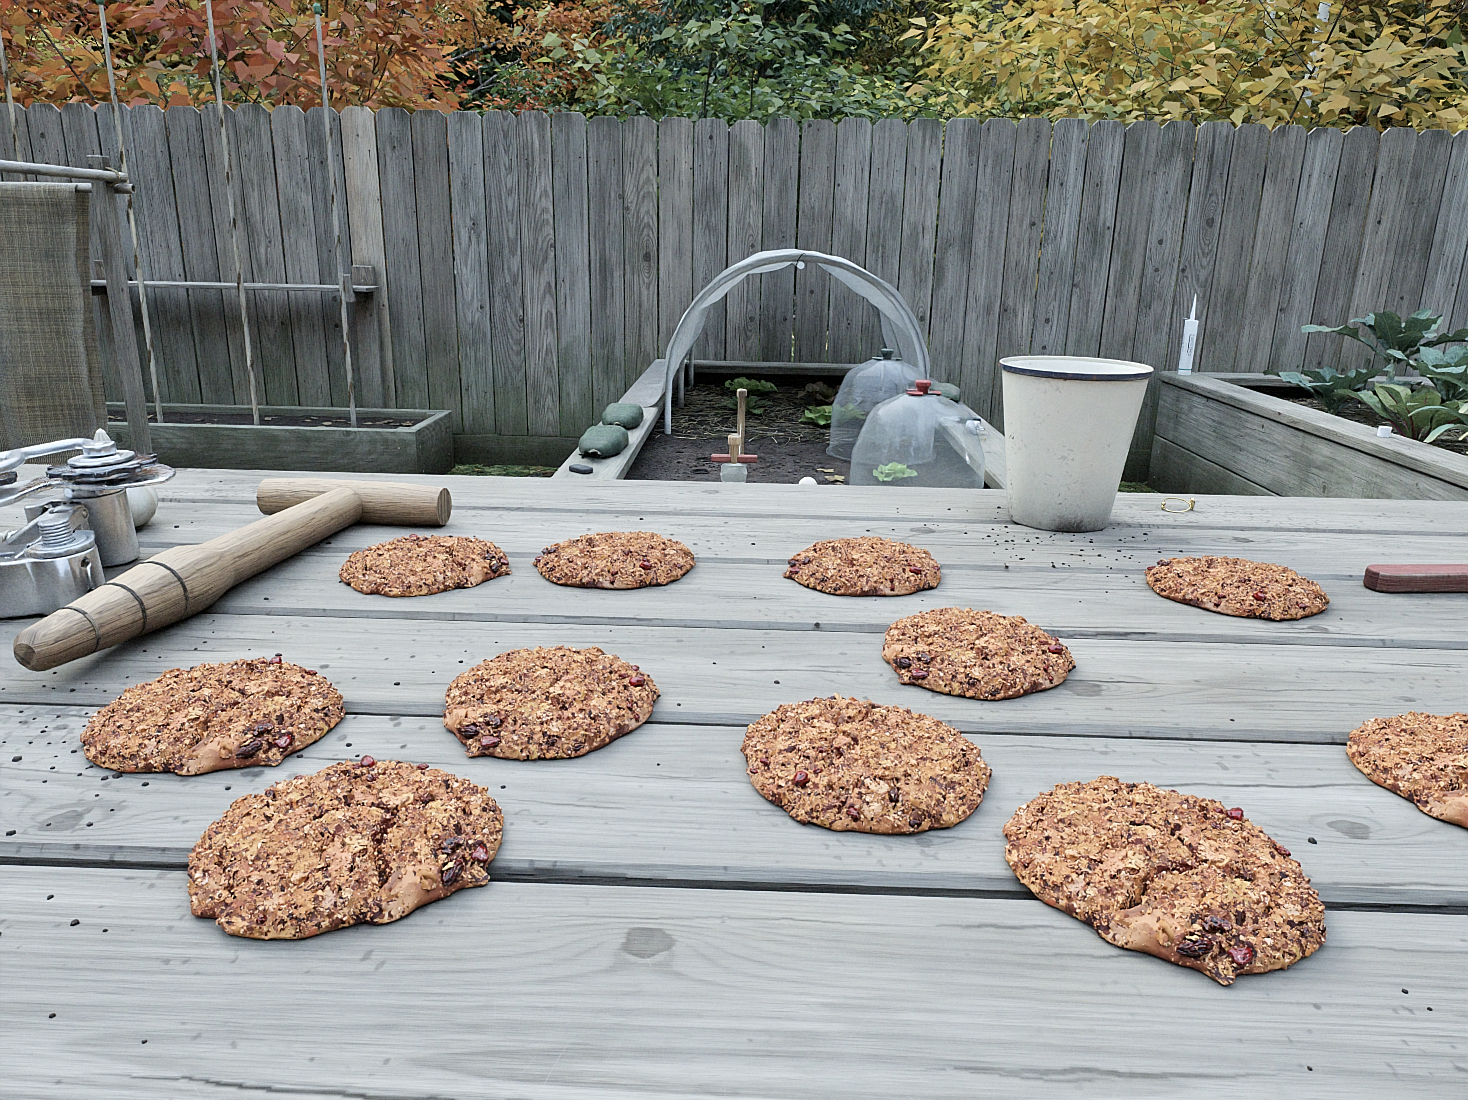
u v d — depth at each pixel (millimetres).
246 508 670
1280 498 756
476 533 625
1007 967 259
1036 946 267
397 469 3950
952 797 323
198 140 4154
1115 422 625
